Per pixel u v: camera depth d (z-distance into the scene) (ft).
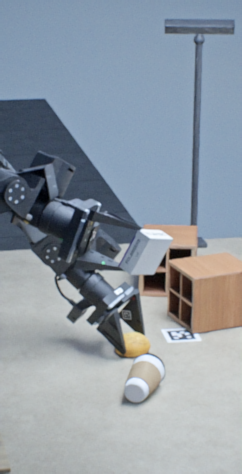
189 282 9.431
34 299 9.962
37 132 26.819
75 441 7.761
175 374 8.681
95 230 7.572
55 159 7.473
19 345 9.118
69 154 25.176
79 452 7.631
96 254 7.631
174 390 8.445
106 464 7.497
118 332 8.847
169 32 10.647
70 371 8.710
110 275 10.485
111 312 8.856
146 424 7.981
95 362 8.853
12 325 9.464
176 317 9.555
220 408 8.203
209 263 9.496
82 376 8.636
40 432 7.868
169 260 9.551
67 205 7.704
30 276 10.444
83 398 8.319
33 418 8.044
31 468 7.446
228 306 9.381
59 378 8.603
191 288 9.453
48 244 8.810
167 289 10.013
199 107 10.837
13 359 8.889
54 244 8.796
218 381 8.584
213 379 8.613
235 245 11.231
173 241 9.965
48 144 25.892
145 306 9.847
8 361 8.857
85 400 8.291
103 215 7.382
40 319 9.579
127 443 7.743
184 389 8.461
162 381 8.574
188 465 7.496
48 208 7.480
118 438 7.803
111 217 7.407
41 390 8.426
